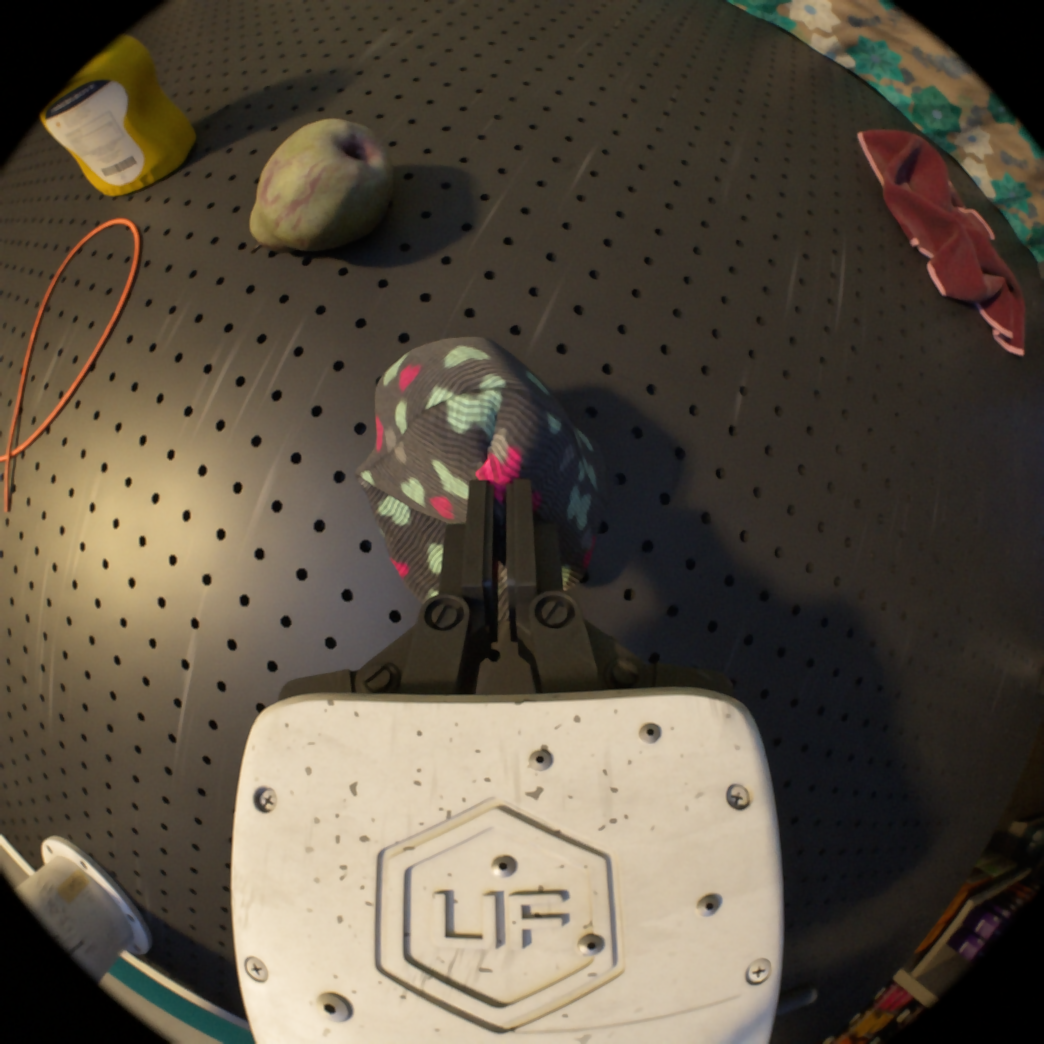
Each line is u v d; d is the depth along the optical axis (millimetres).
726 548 244
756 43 285
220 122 223
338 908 55
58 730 192
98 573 205
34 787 181
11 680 187
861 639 253
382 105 237
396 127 237
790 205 265
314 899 56
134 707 204
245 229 224
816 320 260
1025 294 318
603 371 254
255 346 223
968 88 184
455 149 240
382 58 239
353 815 67
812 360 257
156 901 191
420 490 176
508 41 250
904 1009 538
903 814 256
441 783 72
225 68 224
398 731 78
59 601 200
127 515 210
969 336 285
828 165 276
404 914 56
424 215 240
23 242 196
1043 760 1431
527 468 151
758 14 290
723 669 241
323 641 221
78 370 207
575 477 189
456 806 69
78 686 198
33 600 196
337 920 54
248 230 224
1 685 184
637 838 65
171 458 219
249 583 218
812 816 245
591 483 205
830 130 282
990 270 259
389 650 112
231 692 213
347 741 77
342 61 235
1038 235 295
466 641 110
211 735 210
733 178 261
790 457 252
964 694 266
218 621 214
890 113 307
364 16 240
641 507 240
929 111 274
